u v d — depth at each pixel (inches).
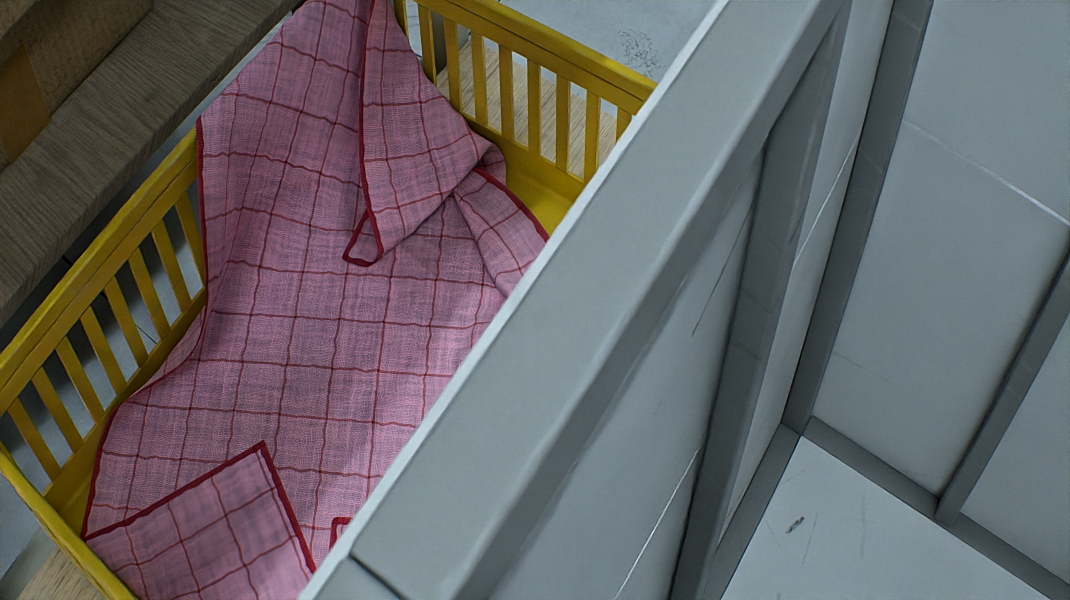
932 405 27.06
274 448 25.86
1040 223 21.20
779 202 13.40
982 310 23.89
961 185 22.19
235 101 25.51
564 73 26.68
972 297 23.88
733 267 14.52
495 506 6.75
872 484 29.38
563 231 8.08
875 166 22.60
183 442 25.98
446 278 28.53
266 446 25.85
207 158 25.06
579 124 31.68
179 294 26.47
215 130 25.13
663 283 8.00
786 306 21.52
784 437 30.35
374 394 26.65
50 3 28.84
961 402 26.22
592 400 7.48
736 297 15.65
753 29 9.11
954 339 25.10
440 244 29.15
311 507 24.99
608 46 44.01
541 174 29.90
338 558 6.70
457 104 30.31
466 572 6.54
